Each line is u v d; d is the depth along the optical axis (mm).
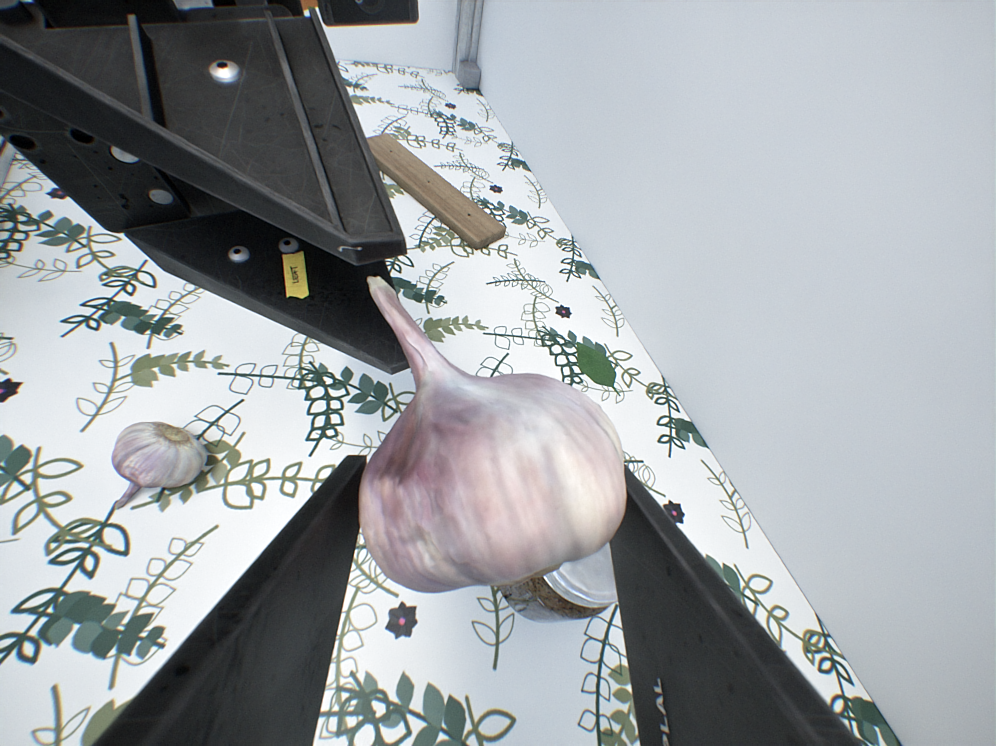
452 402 72
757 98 343
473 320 489
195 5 95
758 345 380
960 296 253
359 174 81
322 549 67
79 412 339
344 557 79
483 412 69
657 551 67
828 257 315
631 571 77
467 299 507
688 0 385
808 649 356
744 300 385
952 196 249
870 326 298
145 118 68
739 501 426
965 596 277
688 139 411
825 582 362
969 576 273
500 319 499
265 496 333
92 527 298
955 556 277
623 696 308
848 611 348
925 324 270
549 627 323
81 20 87
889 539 311
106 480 316
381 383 414
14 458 312
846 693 343
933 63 247
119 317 394
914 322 275
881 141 274
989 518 259
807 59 305
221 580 296
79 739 240
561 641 320
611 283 563
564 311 532
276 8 99
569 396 79
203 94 83
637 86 460
